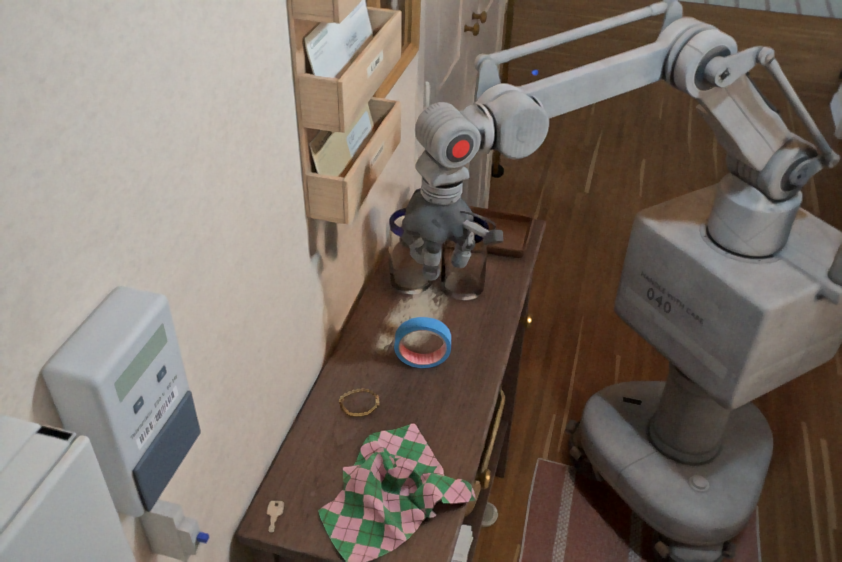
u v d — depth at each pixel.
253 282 1.044
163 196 0.791
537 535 2.095
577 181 3.454
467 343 1.428
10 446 0.583
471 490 1.168
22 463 0.572
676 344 1.679
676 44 1.202
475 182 2.668
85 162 0.663
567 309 2.801
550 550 2.060
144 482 0.739
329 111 1.058
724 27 4.833
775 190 1.452
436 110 1.085
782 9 5.069
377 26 1.237
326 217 1.171
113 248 0.725
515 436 2.356
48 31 0.593
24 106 0.583
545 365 2.585
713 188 1.741
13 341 0.619
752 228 1.506
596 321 2.754
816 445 2.347
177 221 0.826
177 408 0.779
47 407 0.676
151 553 0.909
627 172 3.518
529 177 3.473
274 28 0.963
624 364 2.594
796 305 1.479
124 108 0.702
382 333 1.445
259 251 1.044
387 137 1.275
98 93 0.663
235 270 0.984
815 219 1.654
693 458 1.940
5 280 0.598
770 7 5.092
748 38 4.707
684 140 3.748
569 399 2.472
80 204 0.667
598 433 2.029
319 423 1.279
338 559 1.093
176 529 0.858
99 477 0.615
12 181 0.586
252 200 0.994
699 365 1.637
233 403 1.055
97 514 0.623
